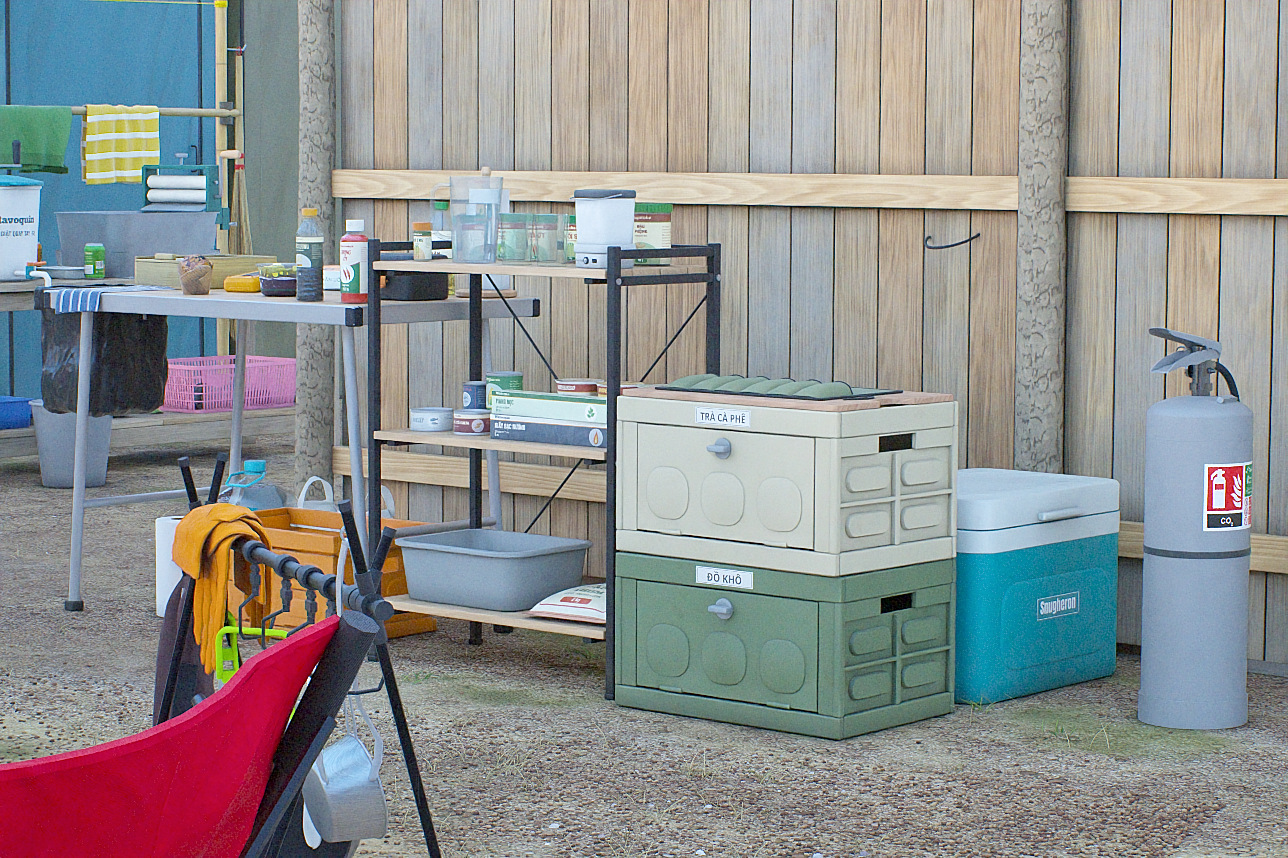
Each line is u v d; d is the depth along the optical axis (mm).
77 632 6790
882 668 5680
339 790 3235
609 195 5963
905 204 6766
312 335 7991
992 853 4677
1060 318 6485
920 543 5727
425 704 5926
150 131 11092
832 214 6947
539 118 7525
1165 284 6381
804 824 4876
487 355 6799
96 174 10913
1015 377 6538
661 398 5802
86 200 12220
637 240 6118
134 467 10370
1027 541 6002
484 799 5054
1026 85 6444
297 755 1983
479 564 6243
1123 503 6484
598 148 7404
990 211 6660
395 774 5240
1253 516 6278
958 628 5941
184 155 10653
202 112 11281
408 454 7858
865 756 5432
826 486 5542
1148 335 6416
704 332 7221
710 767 5329
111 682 6130
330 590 3237
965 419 6741
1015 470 6444
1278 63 6179
